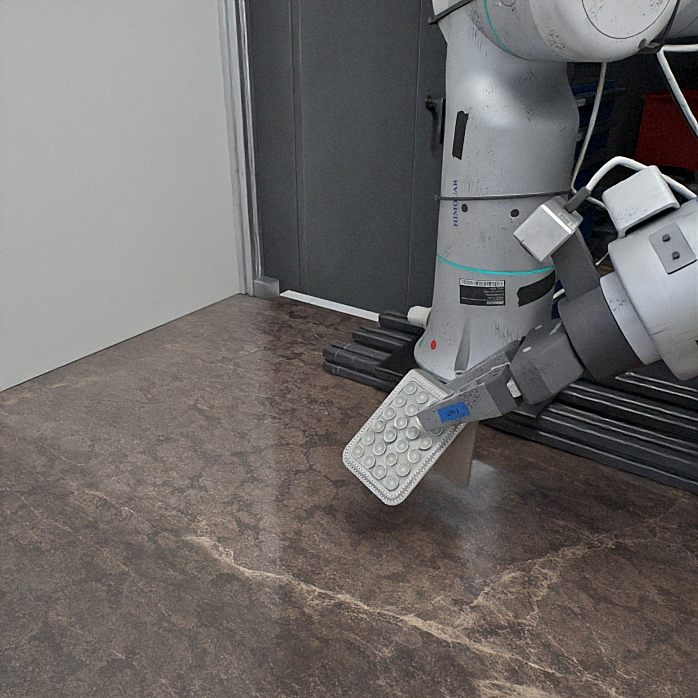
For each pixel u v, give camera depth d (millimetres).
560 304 414
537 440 624
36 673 394
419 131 1530
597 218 3395
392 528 513
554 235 369
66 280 745
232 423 654
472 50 558
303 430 643
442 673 395
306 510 532
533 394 393
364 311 938
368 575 467
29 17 638
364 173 1381
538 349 396
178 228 864
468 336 643
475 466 589
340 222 1351
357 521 520
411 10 1378
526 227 374
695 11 503
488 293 617
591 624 429
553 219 367
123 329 830
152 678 391
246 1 825
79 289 762
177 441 624
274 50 1143
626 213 386
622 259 374
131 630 423
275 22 1121
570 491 556
